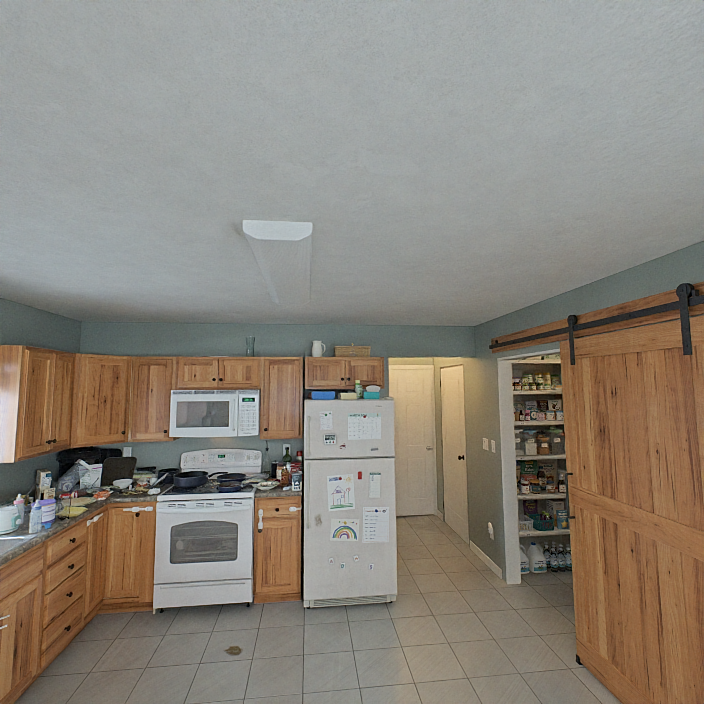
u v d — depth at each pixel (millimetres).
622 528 2202
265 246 1625
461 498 4625
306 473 3173
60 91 872
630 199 1395
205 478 3499
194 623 2984
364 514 3194
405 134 1028
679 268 1912
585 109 940
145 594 3103
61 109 928
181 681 2393
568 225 1617
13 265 2089
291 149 1090
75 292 2678
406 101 910
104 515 3077
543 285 2574
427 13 696
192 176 1225
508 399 3705
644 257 2026
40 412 2767
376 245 1830
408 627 2917
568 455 2642
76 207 1428
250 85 858
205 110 935
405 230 1657
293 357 3709
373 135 1031
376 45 760
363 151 1101
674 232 1698
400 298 2923
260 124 986
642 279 2123
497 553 3734
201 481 3454
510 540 3582
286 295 2486
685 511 1835
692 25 722
